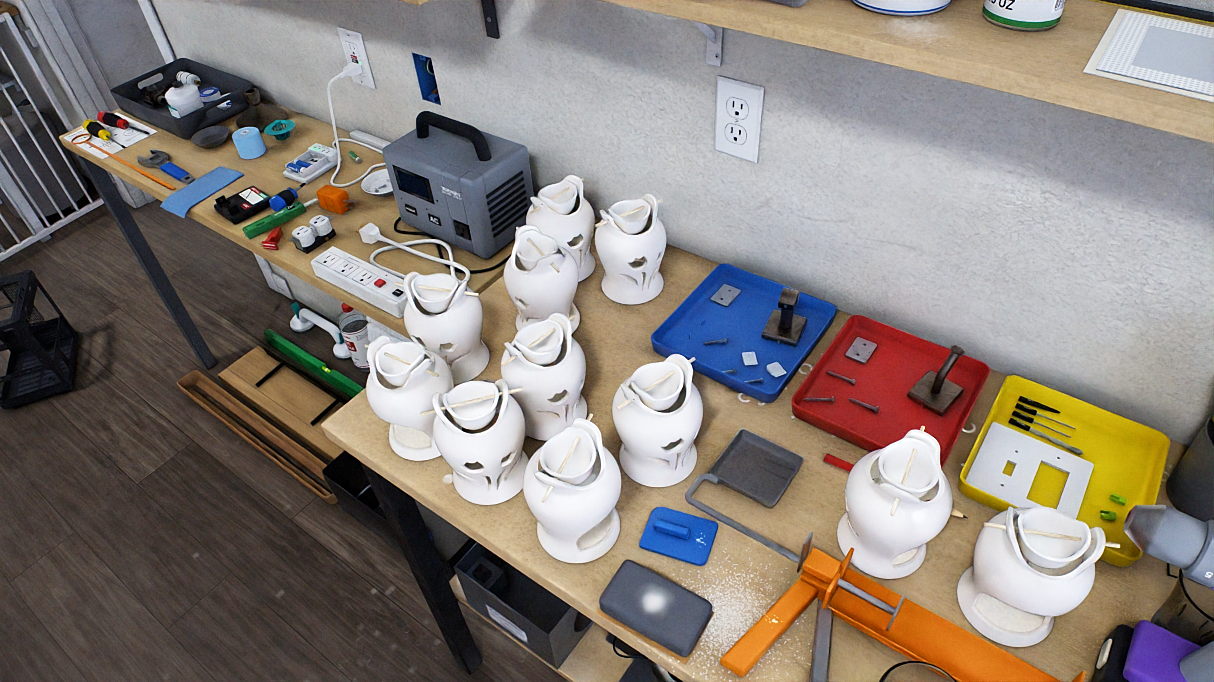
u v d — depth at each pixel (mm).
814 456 952
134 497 1979
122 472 2042
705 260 1244
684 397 937
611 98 1163
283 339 2313
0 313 2577
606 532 881
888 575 823
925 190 941
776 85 979
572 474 822
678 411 860
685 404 866
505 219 1291
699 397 889
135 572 1817
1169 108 548
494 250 1302
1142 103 557
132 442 2118
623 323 1147
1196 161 740
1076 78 586
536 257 1092
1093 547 686
